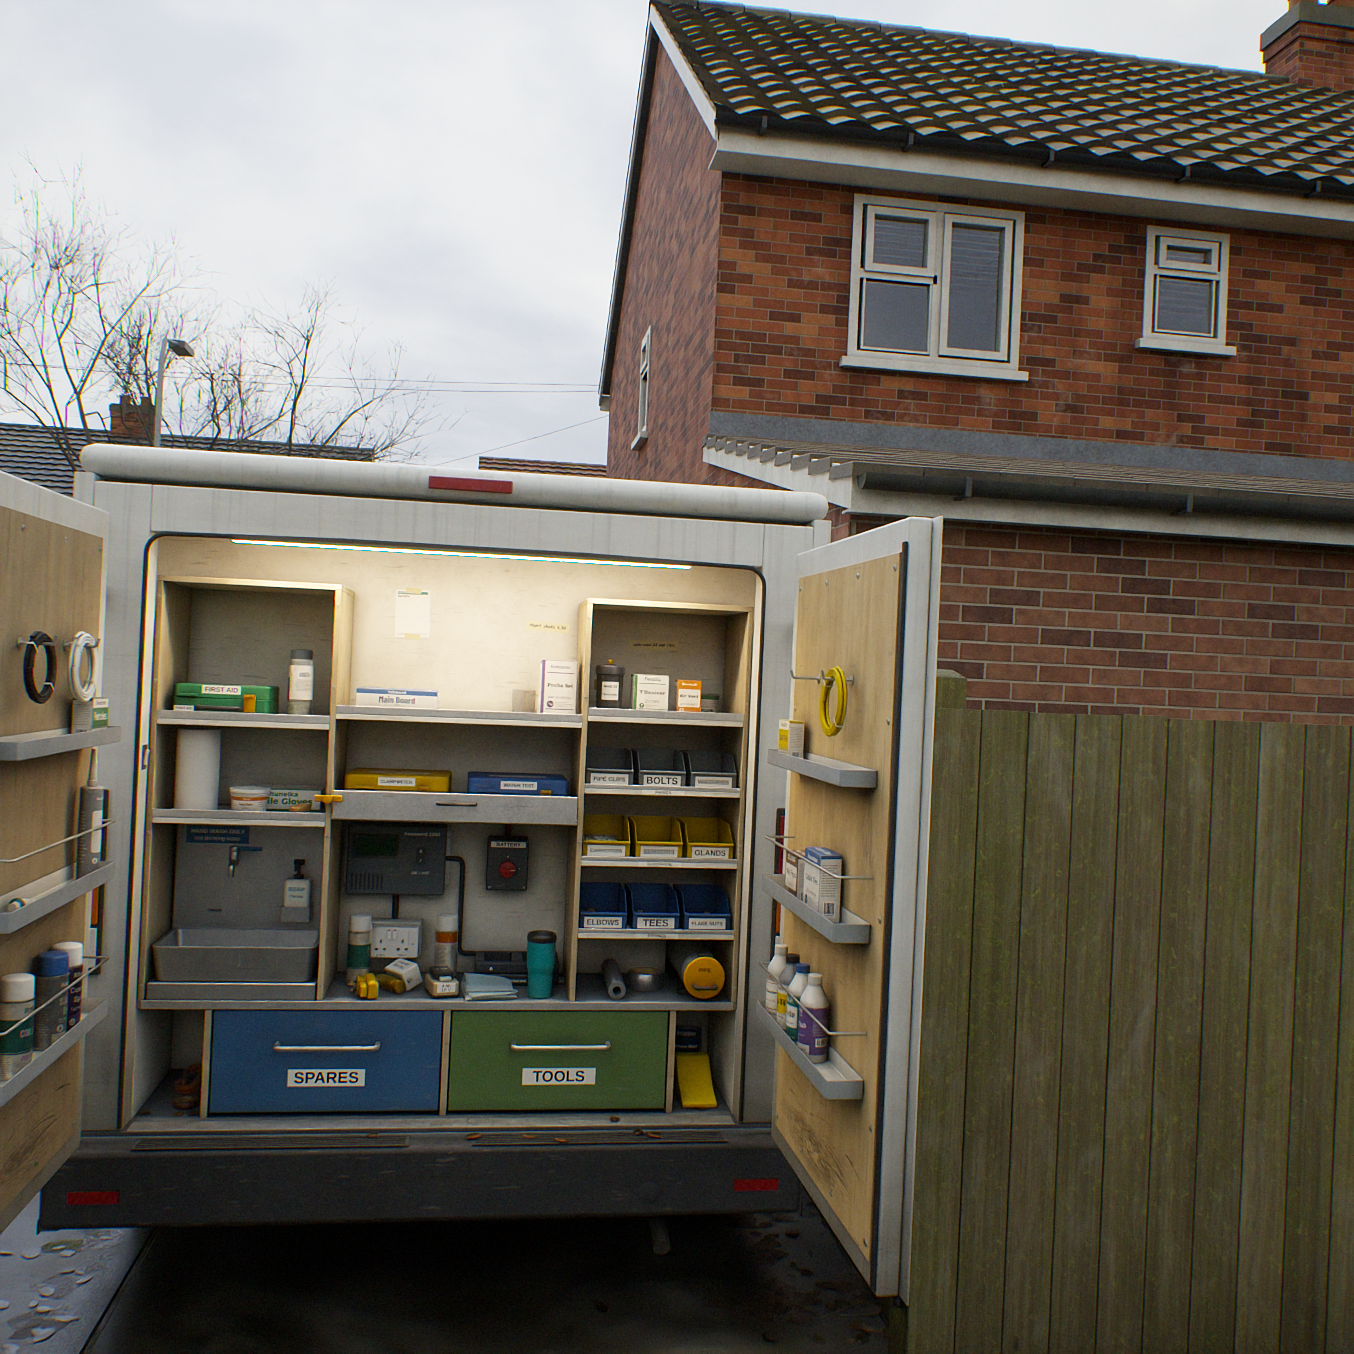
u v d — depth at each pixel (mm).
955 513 4786
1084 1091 3152
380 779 3406
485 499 3338
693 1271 3701
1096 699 5027
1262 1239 3182
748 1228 4003
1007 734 3141
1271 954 3186
